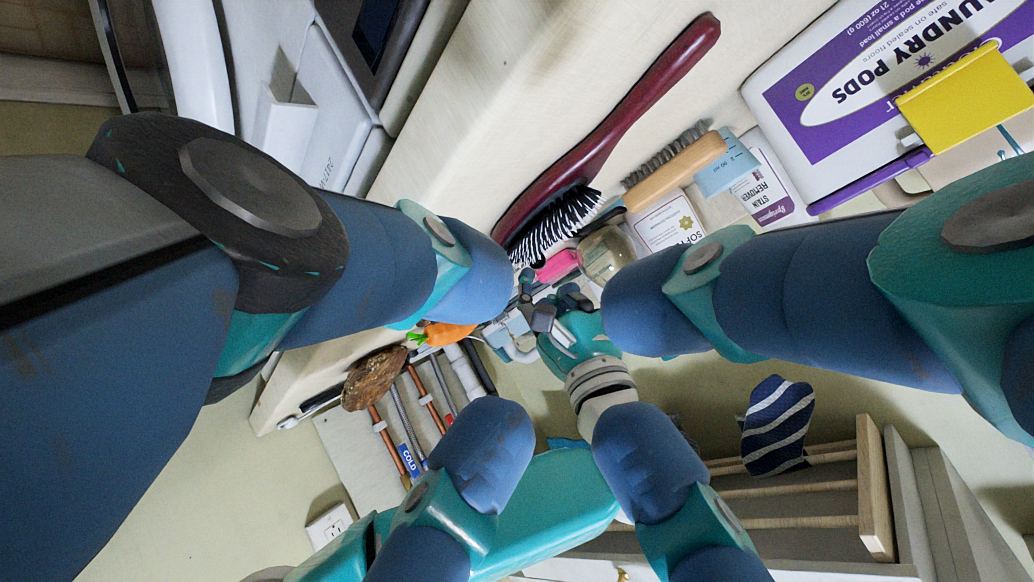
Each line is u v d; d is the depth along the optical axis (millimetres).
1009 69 215
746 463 638
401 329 54
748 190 556
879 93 261
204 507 657
